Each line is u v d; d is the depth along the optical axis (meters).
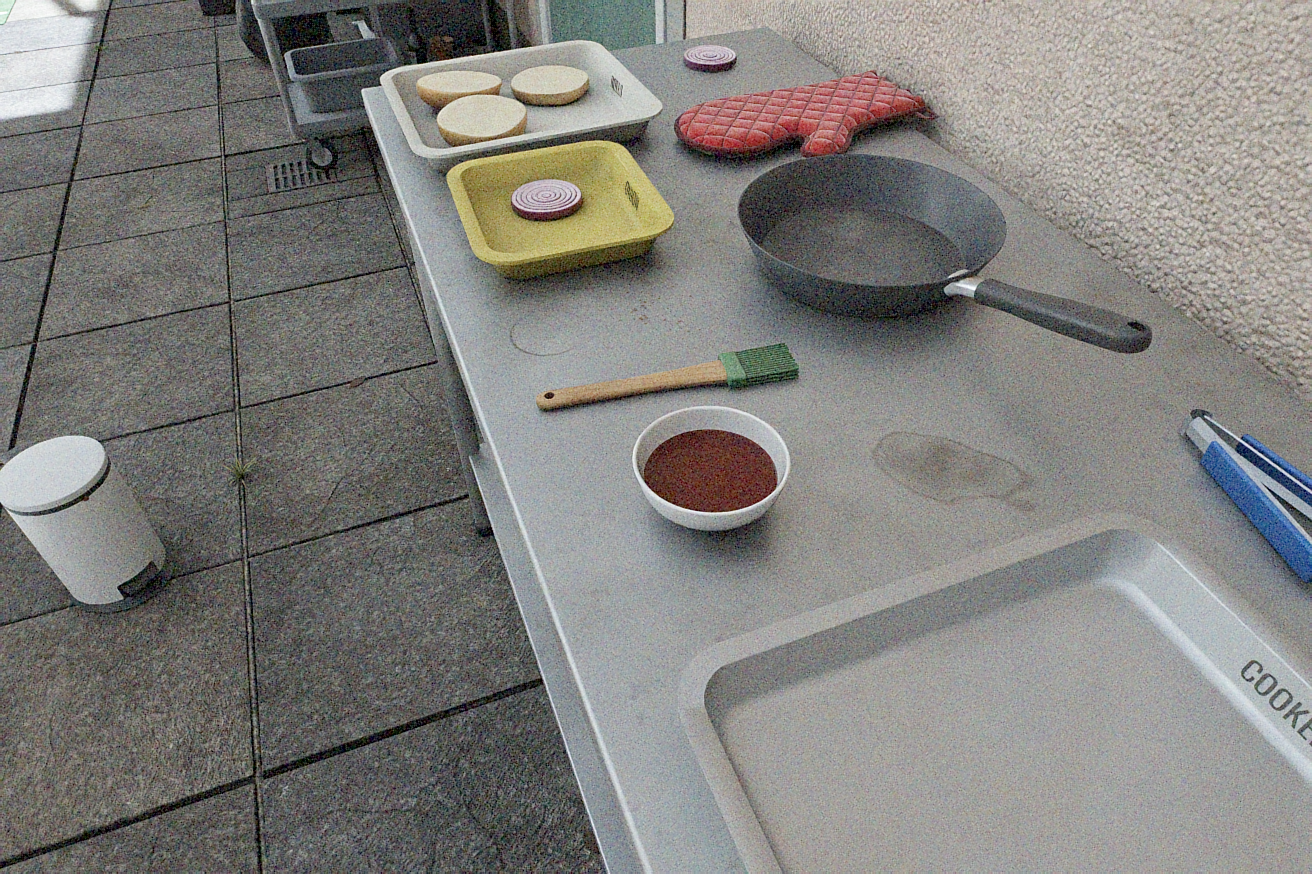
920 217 0.873
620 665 0.514
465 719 1.433
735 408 0.679
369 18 3.725
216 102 3.314
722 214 0.899
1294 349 0.708
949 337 0.741
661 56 1.226
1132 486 0.612
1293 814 0.441
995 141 0.966
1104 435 0.650
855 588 0.552
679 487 0.587
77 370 2.126
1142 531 0.530
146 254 2.516
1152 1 0.746
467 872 1.258
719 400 0.686
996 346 0.731
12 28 3.970
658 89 1.141
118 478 1.543
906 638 0.512
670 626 0.533
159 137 3.094
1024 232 0.864
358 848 1.285
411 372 2.099
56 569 1.544
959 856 0.429
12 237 2.599
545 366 0.721
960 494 0.609
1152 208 0.799
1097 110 0.828
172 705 1.460
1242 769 0.459
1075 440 0.646
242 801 1.339
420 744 1.403
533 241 0.861
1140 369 0.705
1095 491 0.609
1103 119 0.824
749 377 0.692
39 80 3.506
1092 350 0.725
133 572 1.598
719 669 0.466
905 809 0.446
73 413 2.010
